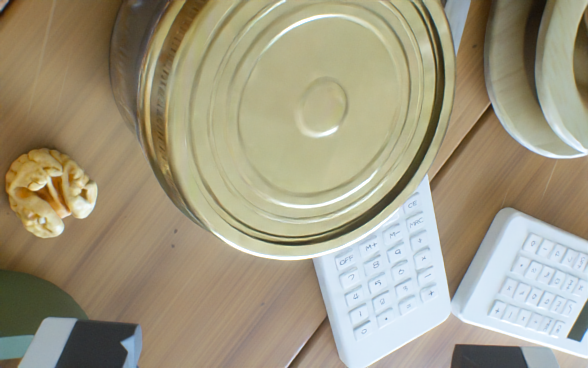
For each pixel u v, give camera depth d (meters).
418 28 0.274
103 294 0.344
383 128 0.281
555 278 0.458
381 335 0.413
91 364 0.123
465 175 0.416
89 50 0.307
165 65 0.243
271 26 0.248
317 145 0.271
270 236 0.275
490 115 0.411
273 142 0.263
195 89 0.244
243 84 0.250
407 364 0.443
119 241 0.340
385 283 0.401
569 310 0.474
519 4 0.378
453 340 0.454
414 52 0.276
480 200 0.427
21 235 0.319
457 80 0.393
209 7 0.236
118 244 0.340
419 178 0.294
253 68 0.250
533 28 0.387
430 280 0.414
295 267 0.386
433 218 0.402
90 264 0.337
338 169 0.278
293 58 0.256
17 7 0.291
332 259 0.382
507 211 0.432
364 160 0.282
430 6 0.271
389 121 0.281
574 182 0.455
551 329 0.474
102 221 0.333
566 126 0.387
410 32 0.272
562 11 0.361
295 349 0.404
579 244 0.460
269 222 0.272
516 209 0.442
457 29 0.374
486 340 0.467
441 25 0.276
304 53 0.257
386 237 0.391
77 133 0.316
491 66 0.384
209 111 0.248
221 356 0.384
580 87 0.410
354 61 0.266
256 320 0.386
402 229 0.396
